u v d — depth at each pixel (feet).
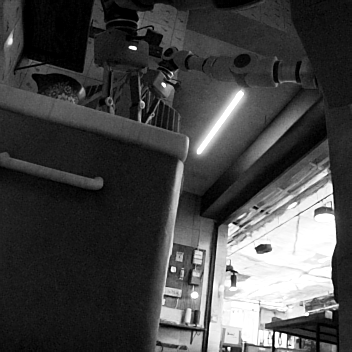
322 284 28.632
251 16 6.497
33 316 1.415
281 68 3.486
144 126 1.971
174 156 1.970
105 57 2.211
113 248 1.640
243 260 25.700
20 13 3.591
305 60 3.361
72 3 3.586
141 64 2.362
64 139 1.795
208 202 16.803
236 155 14.676
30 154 1.707
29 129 1.760
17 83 4.299
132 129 1.940
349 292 5.095
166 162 1.915
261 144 12.710
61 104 1.875
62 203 1.656
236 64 3.690
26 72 4.580
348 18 2.107
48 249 1.550
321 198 16.475
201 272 16.413
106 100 2.214
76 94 2.359
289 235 20.411
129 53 2.268
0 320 1.367
